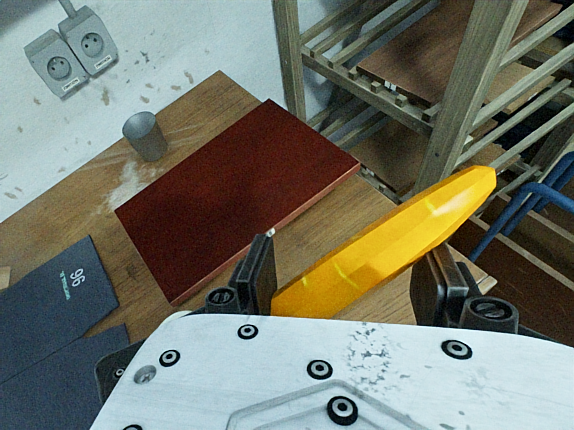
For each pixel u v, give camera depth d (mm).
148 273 576
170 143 709
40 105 656
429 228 113
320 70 785
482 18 410
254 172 534
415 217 115
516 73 874
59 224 697
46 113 672
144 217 560
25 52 579
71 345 548
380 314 440
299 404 62
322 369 67
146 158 693
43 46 560
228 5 709
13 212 779
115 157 741
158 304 543
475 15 415
